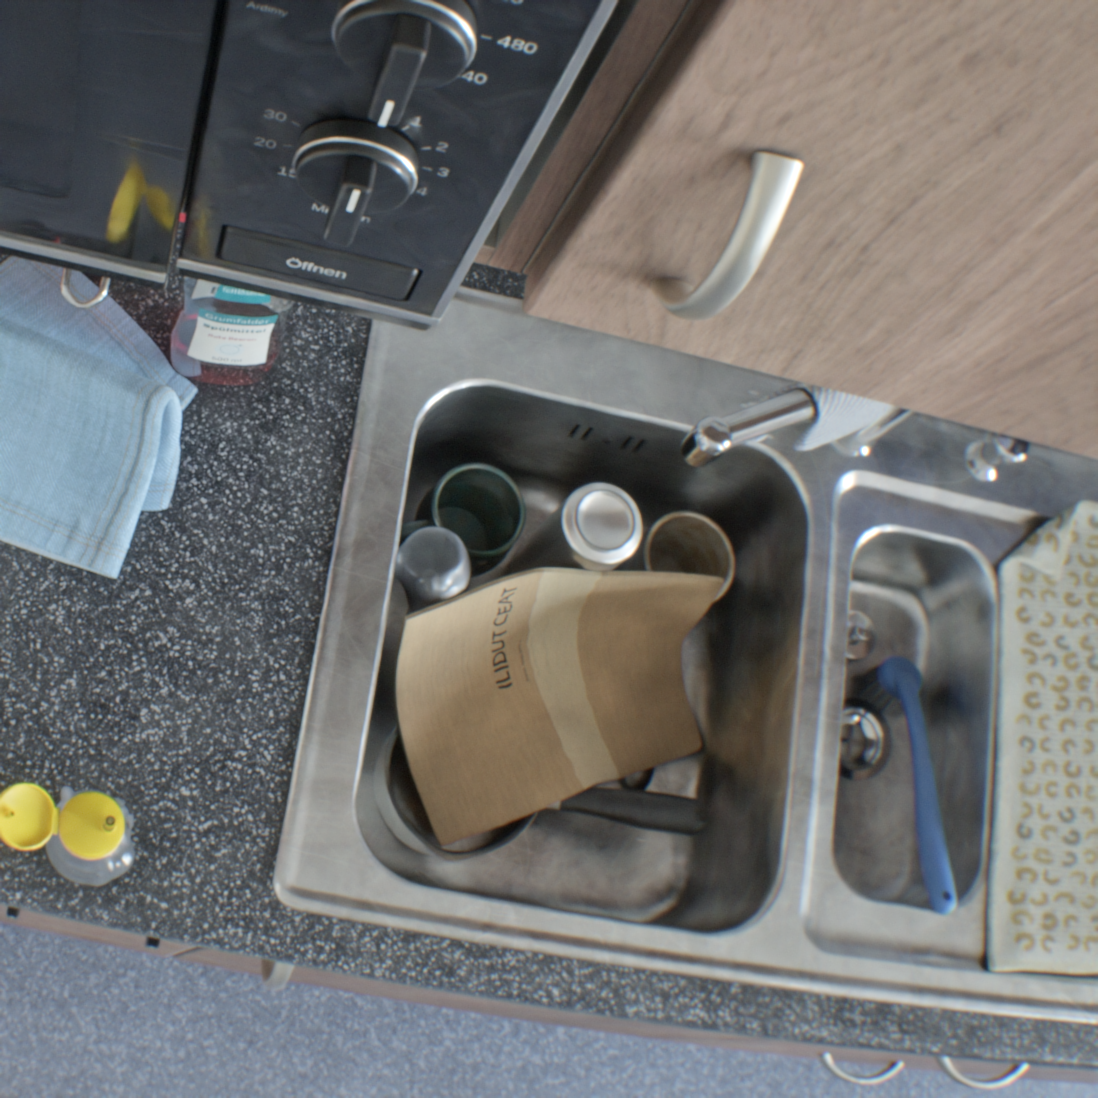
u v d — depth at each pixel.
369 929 1.060
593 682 1.271
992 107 0.470
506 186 0.517
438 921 1.064
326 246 0.583
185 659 1.114
